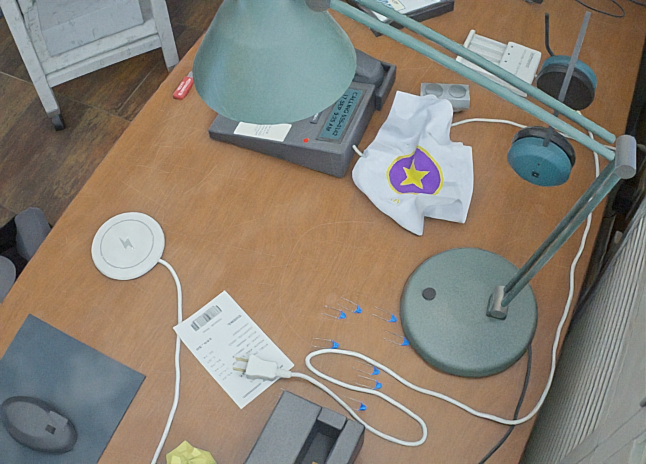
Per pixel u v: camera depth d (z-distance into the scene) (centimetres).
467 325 82.3
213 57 54.5
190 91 105.7
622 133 100.5
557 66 86.5
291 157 96.6
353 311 86.5
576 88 87.0
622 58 108.8
